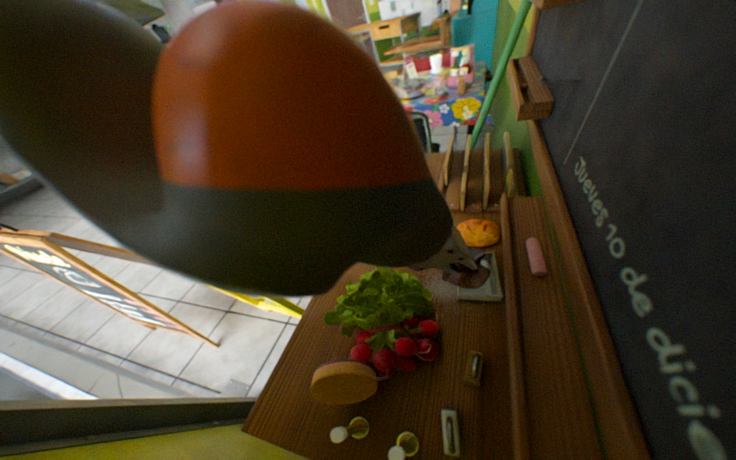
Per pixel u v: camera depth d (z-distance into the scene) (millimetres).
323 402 339
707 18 113
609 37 199
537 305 218
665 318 124
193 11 5728
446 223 186
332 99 86
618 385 146
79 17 130
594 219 201
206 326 1364
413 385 332
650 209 140
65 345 1477
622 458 132
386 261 181
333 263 119
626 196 162
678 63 128
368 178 99
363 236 115
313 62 82
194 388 1126
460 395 313
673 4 134
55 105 124
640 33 161
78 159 128
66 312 1694
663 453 119
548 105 333
